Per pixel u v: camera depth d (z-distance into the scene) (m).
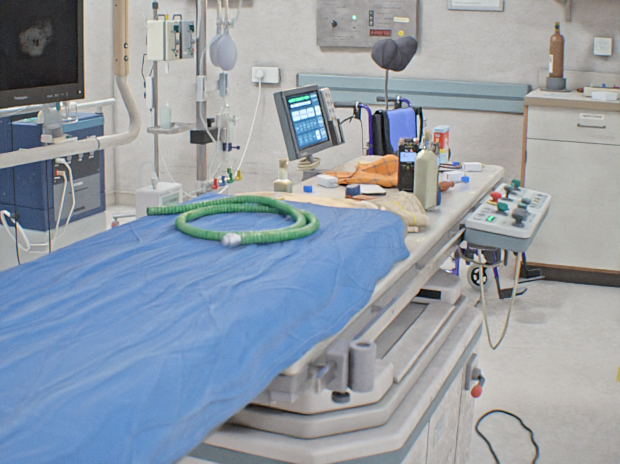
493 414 2.802
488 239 1.969
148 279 1.276
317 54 5.175
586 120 4.019
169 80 5.626
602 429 2.637
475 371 2.091
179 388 0.945
